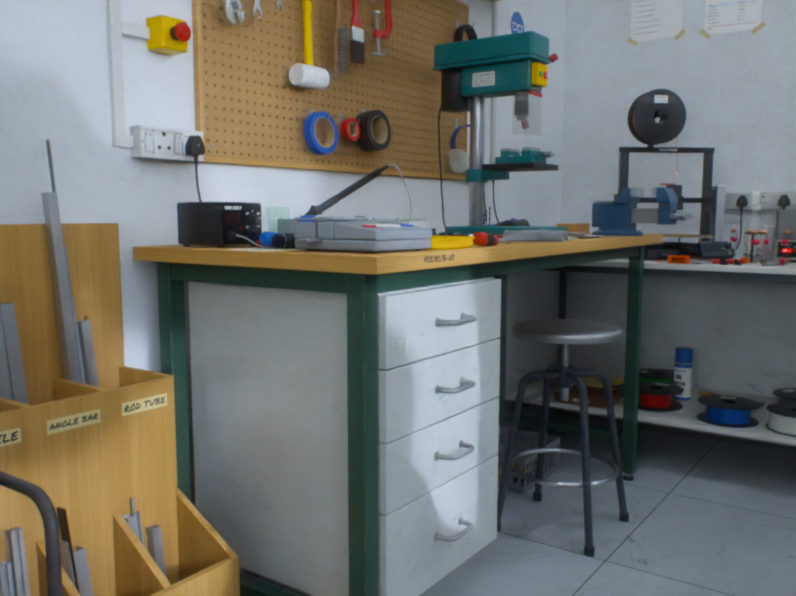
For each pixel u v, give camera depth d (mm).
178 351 1618
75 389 1415
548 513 2322
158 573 1330
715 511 2338
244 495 1575
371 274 1300
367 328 1301
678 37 3092
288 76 1945
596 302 3404
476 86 2264
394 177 2382
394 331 1344
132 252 1618
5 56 1371
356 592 1362
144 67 1611
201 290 1592
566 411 3517
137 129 1577
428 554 1493
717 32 3006
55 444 1283
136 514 1421
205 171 1764
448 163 2611
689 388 2897
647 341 3287
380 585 1387
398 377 1365
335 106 2104
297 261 1328
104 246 1529
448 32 2553
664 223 2285
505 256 1597
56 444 1285
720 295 3095
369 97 2226
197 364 1622
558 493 2488
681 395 2899
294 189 2014
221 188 1808
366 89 2212
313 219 1378
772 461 2810
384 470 1355
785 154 2909
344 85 2129
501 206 2984
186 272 1558
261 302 1491
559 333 2035
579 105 3362
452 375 1522
